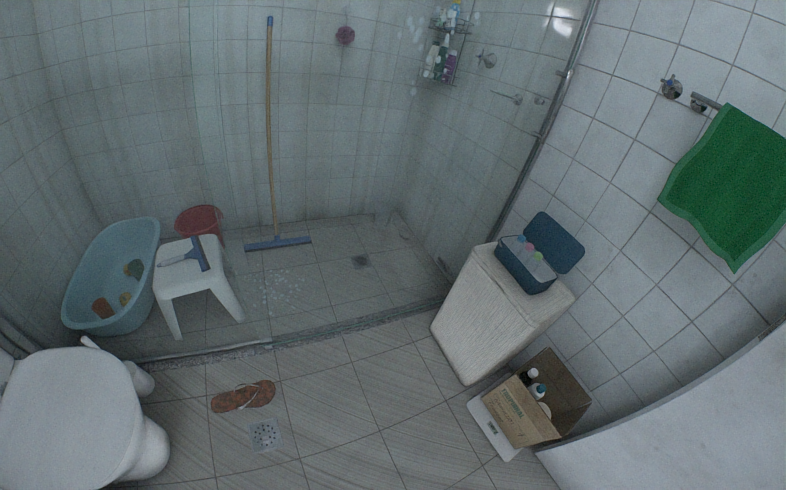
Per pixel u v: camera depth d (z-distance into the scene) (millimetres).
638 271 565
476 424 853
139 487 408
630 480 409
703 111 332
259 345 944
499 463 731
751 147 223
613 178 607
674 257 465
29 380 238
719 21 215
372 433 784
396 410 865
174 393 695
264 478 583
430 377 996
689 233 423
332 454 699
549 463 688
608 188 627
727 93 266
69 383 293
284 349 967
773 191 195
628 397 569
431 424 838
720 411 246
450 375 1015
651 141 481
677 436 325
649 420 401
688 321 425
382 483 648
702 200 347
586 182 692
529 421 697
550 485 652
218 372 816
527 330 668
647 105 464
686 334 427
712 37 248
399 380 965
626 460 436
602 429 532
